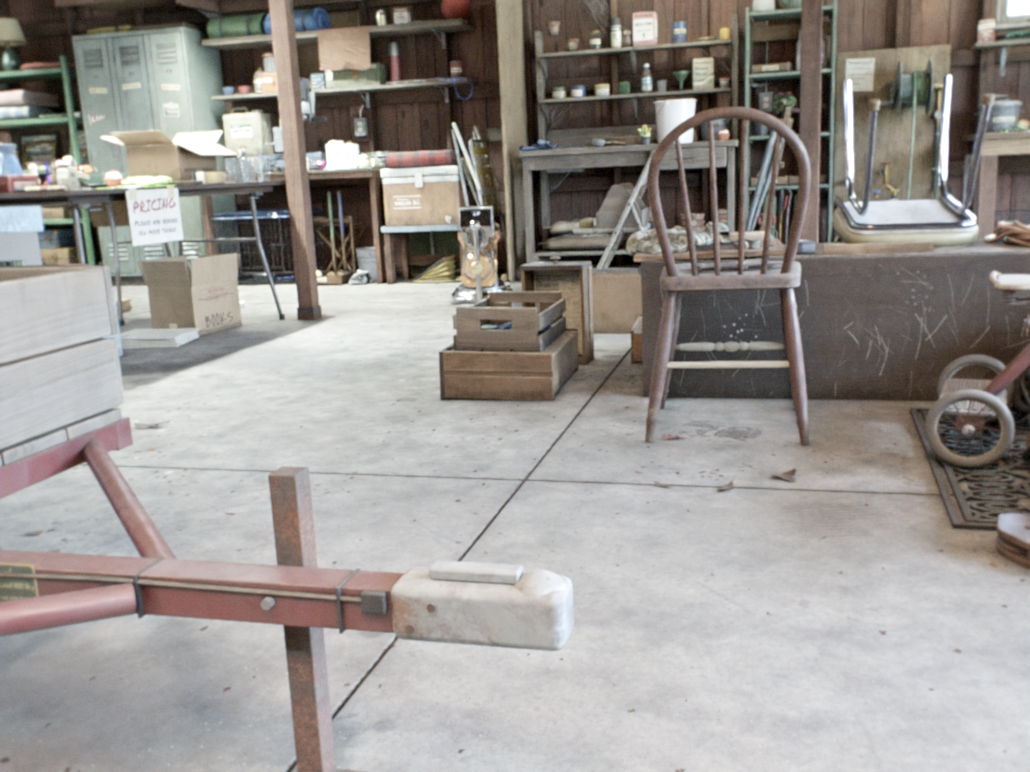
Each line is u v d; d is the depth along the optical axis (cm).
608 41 701.1
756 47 677.9
